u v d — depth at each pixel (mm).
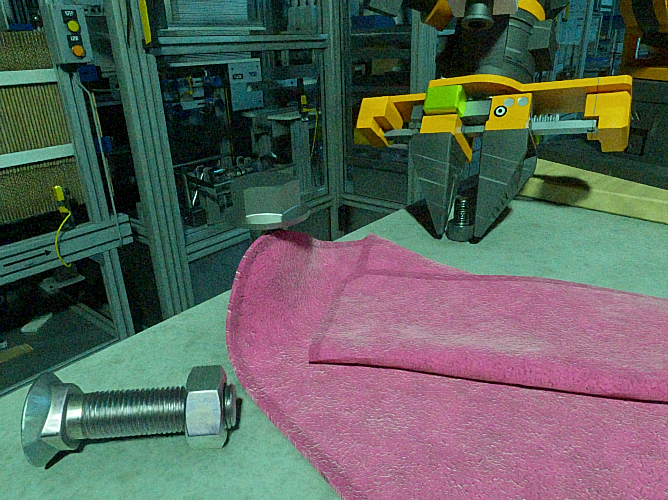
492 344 185
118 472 148
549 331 197
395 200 1962
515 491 135
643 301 215
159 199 1431
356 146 2006
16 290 1789
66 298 1712
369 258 252
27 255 1192
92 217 1307
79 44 1117
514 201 379
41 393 144
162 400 151
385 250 256
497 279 232
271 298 203
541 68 323
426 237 316
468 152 334
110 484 144
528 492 134
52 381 151
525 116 291
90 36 1962
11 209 1228
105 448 158
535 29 310
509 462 144
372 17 1791
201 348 208
